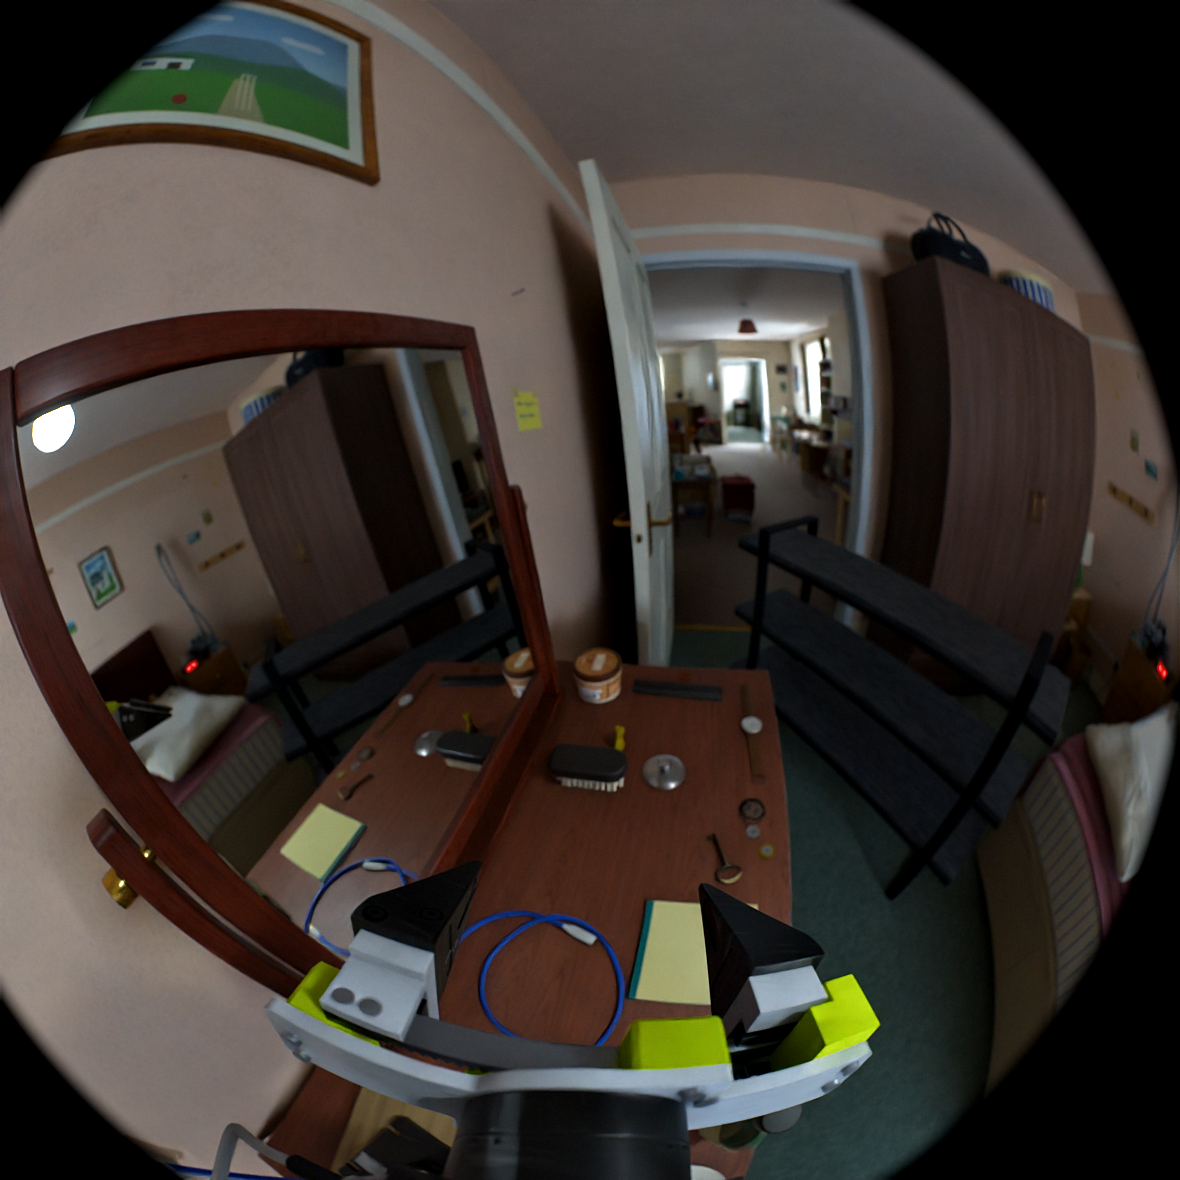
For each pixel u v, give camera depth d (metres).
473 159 0.511
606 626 1.599
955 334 0.722
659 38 0.321
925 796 0.798
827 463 5.594
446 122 0.404
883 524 1.661
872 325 1.236
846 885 0.892
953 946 0.465
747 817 0.473
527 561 0.652
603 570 1.526
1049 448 0.621
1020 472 0.775
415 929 0.087
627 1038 0.059
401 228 0.390
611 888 0.434
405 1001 0.068
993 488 0.889
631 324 1.031
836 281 2.443
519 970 0.353
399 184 0.361
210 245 0.175
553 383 0.971
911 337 1.011
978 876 0.599
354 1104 0.180
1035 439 0.661
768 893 0.369
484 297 0.617
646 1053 0.051
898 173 0.548
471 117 0.467
